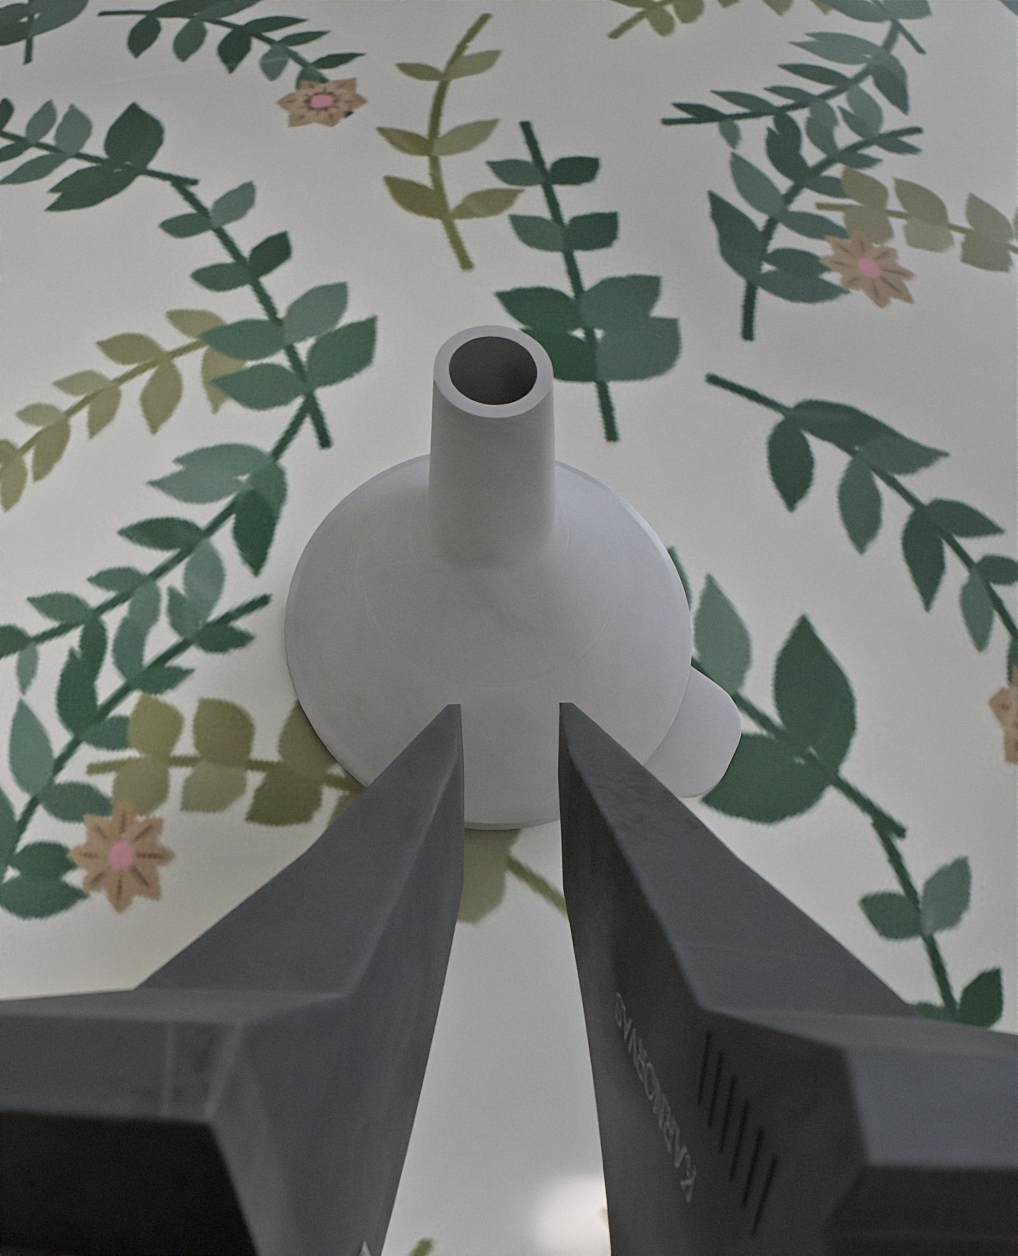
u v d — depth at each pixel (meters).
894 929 0.122
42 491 0.171
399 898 0.072
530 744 0.126
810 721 0.125
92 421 0.166
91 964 0.173
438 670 0.120
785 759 0.127
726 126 0.112
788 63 0.103
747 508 0.125
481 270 0.136
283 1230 0.056
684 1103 0.058
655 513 0.131
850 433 0.116
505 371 0.078
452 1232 0.152
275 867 0.159
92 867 0.171
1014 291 0.096
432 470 0.091
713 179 0.116
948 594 0.113
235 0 0.145
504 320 0.136
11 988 0.179
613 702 0.121
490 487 0.085
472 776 0.134
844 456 0.117
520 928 0.146
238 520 0.157
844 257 0.109
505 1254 0.149
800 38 0.100
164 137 0.155
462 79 0.130
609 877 0.075
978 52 0.082
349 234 0.144
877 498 0.116
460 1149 0.151
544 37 0.122
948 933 0.119
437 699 0.124
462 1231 0.152
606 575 0.108
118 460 0.165
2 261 0.171
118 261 0.161
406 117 0.136
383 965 0.070
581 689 0.118
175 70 0.152
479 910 0.148
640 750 0.129
